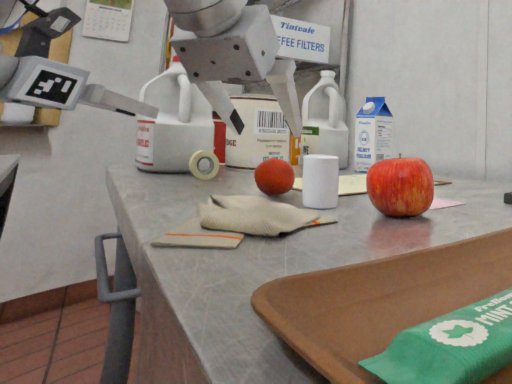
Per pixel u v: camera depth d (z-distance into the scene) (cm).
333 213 49.9
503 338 15.6
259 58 37.4
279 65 40.9
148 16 208.1
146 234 30.9
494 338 15.5
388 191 48.3
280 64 41.0
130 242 33.7
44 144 169.9
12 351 142.6
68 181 175.3
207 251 28.9
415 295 24.2
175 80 76.5
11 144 162.8
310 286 21.6
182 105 73.5
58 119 172.9
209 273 24.4
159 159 68.7
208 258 27.3
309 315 19.6
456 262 30.2
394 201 48.3
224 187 61.6
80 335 149.2
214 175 68.7
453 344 14.7
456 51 104.6
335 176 53.8
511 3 94.9
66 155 175.4
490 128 95.4
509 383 14.6
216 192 56.1
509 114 92.3
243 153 84.7
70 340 146.2
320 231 40.2
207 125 77.8
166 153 69.7
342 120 114.0
